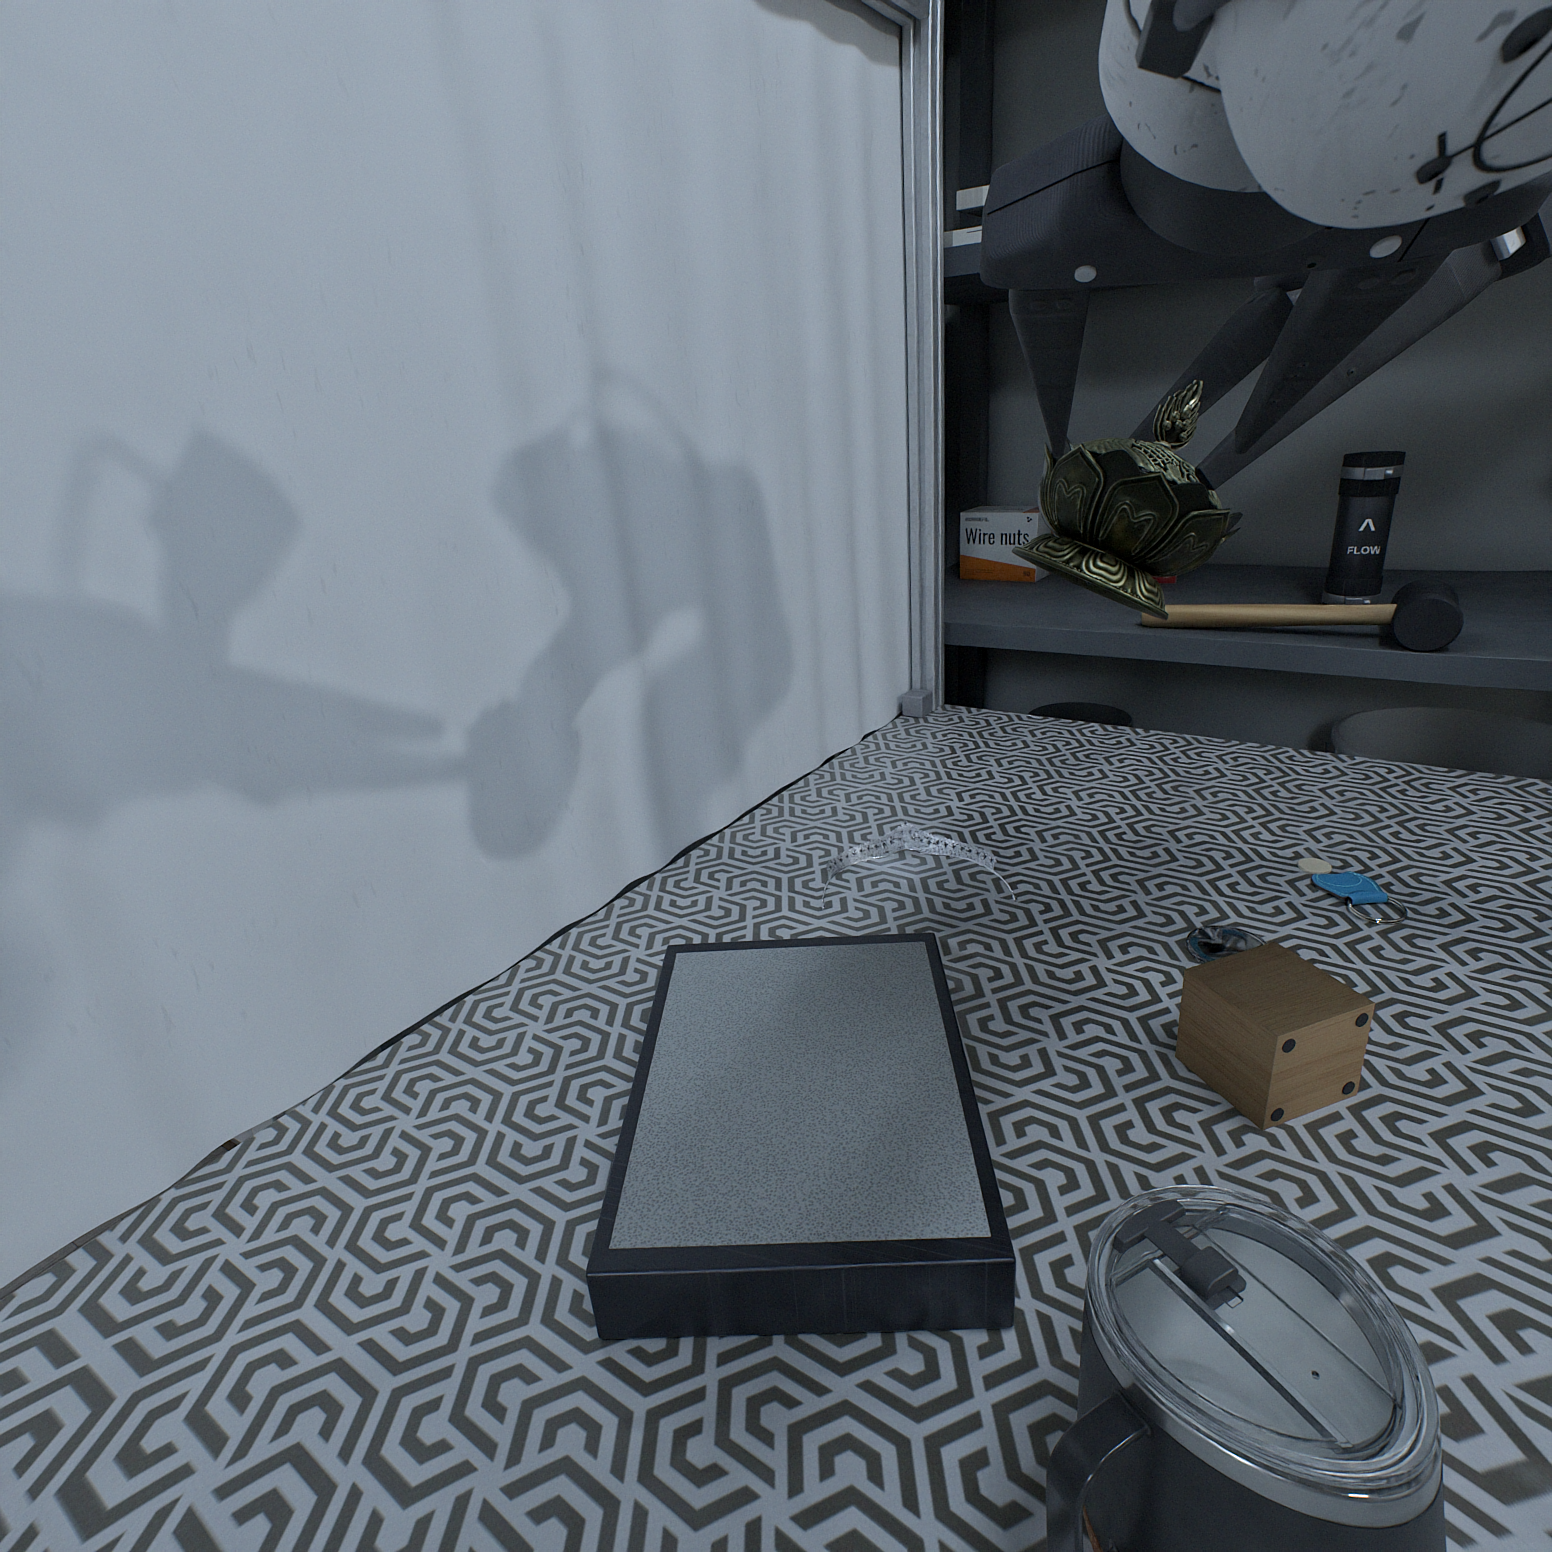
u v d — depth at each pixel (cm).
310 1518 34.9
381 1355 39.7
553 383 62.6
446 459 56.7
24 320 40.0
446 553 57.7
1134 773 91.0
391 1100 54.6
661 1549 32.5
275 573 49.4
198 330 44.7
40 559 41.1
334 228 49.1
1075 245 24.2
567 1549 32.8
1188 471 38.7
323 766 53.4
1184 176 19.7
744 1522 32.9
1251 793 85.0
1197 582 127.5
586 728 69.9
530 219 58.9
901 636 110.4
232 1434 37.8
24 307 40.0
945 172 141.8
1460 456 120.7
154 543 44.4
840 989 54.5
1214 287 128.4
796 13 76.9
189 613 46.2
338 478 51.3
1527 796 80.5
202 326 44.7
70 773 43.5
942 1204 39.8
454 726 59.9
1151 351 135.3
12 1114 44.3
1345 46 12.5
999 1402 36.0
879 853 79.0
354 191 49.8
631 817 75.9
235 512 47.3
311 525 50.4
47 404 40.6
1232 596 118.4
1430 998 56.4
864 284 91.0
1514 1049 52.2
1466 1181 44.3
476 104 54.8
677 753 79.7
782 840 82.7
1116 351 137.8
